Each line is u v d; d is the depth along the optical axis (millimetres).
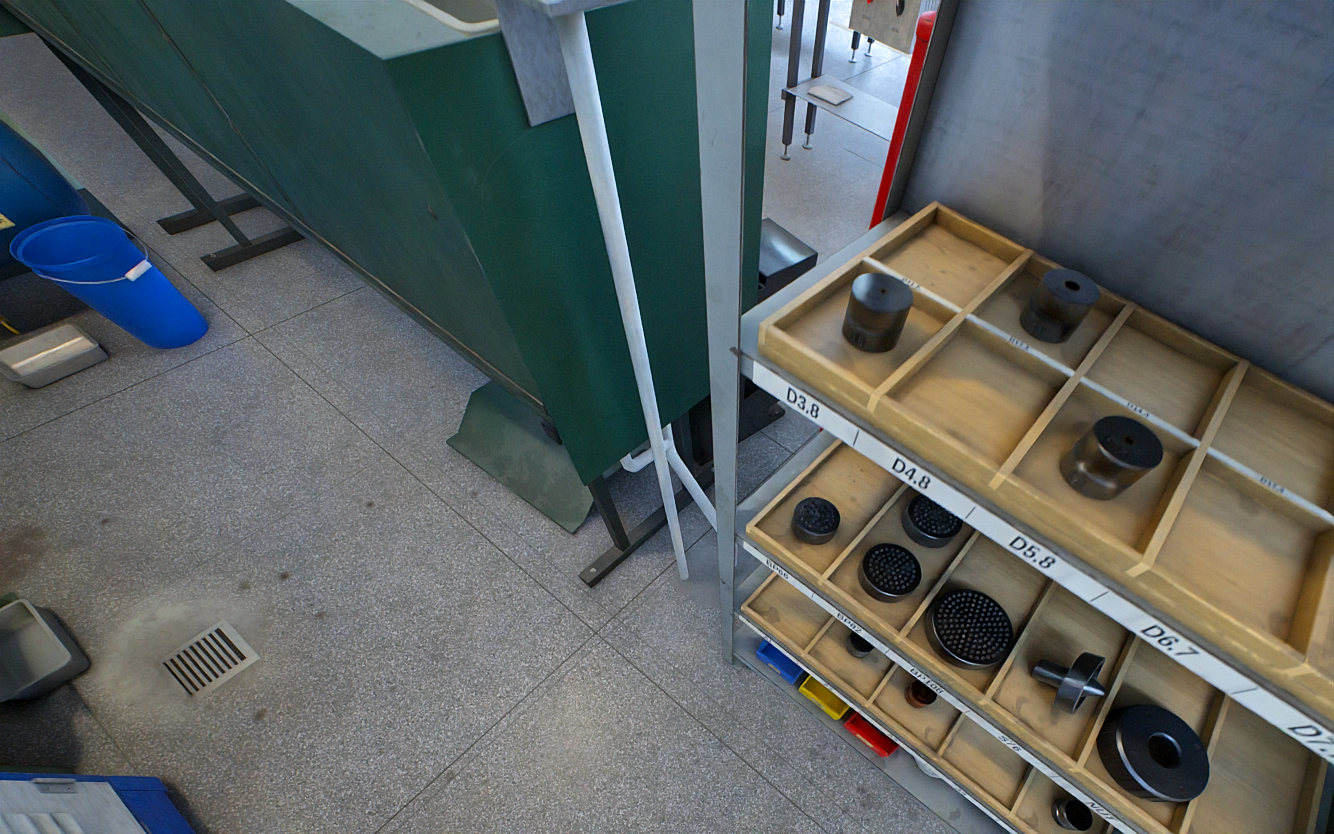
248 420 1247
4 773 685
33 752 885
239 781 900
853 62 2673
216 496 1145
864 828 977
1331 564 262
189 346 1331
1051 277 324
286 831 874
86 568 1040
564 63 367
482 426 1250
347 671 1004
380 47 302
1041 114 322
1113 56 286
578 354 550
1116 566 260
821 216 1959
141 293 1207
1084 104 307
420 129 329
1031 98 320
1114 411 308
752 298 744
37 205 1132
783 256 1018
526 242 429
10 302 1332
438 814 910
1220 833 446
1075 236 357
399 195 413
